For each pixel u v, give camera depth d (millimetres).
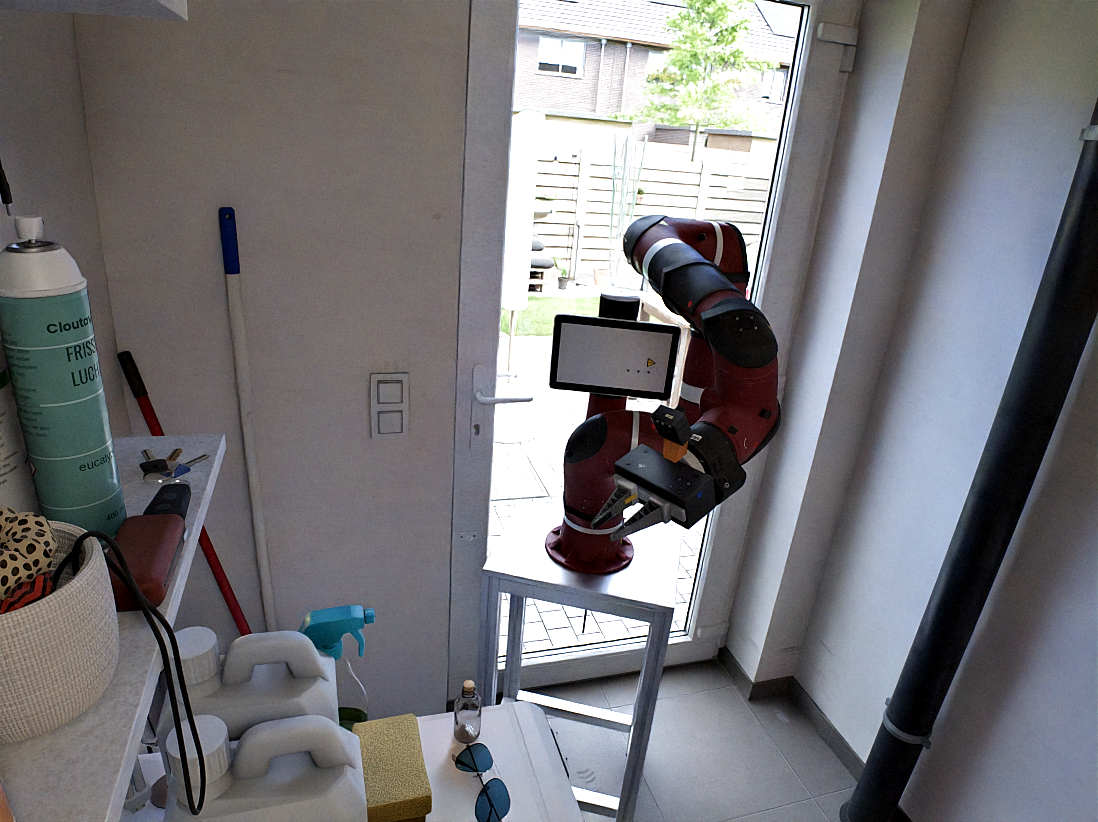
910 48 1509
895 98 1562
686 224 1220
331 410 1463
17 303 425
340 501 1552
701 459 905
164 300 1282
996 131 1478
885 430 1847
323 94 1223
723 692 2274
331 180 1285
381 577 1663
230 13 1132
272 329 1362
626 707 2182
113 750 350
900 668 1814
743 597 2275
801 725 2160
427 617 1749
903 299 1767
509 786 927
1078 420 1334
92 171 1164
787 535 2035
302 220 1298
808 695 2191
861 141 1676
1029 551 1446
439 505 1629
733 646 2343
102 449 491
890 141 1588
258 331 1355
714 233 1226
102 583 368
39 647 330
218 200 1242
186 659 706
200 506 580
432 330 1457
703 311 955
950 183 1606
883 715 1712
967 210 1565
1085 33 1269
